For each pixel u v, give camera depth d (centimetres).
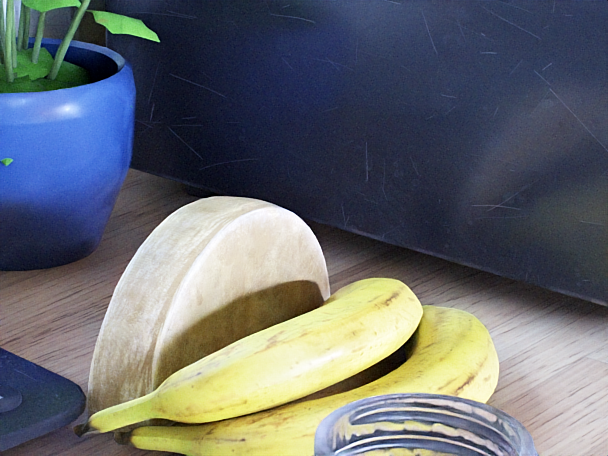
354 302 57.4
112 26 68.8
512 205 66.7
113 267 72.3
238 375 53.8
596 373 63.5
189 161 77.2
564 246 65.8
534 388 62.1
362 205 71.6
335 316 56.1
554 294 70.7
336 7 68.9
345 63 69.6
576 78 62.9
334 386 61.8
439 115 67.4
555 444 58.0
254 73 72.9
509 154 66.0
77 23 70.1
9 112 66.8
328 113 71.1
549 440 58.3
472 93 66.1
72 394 56.9
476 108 66.2
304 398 60.8
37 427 54.8
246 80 73.3
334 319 55.8
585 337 66.6
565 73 63.1
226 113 74.8
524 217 66.5
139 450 56.8
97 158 69.6
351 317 56.1
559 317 68.4
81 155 68.9
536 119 64.6
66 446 56.9
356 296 58.2
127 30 68.8
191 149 76.9
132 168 80.0
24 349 64.2
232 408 54.1
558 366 64.0
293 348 54.5
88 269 72.0
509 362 64.2
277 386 54.2
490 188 67.1
